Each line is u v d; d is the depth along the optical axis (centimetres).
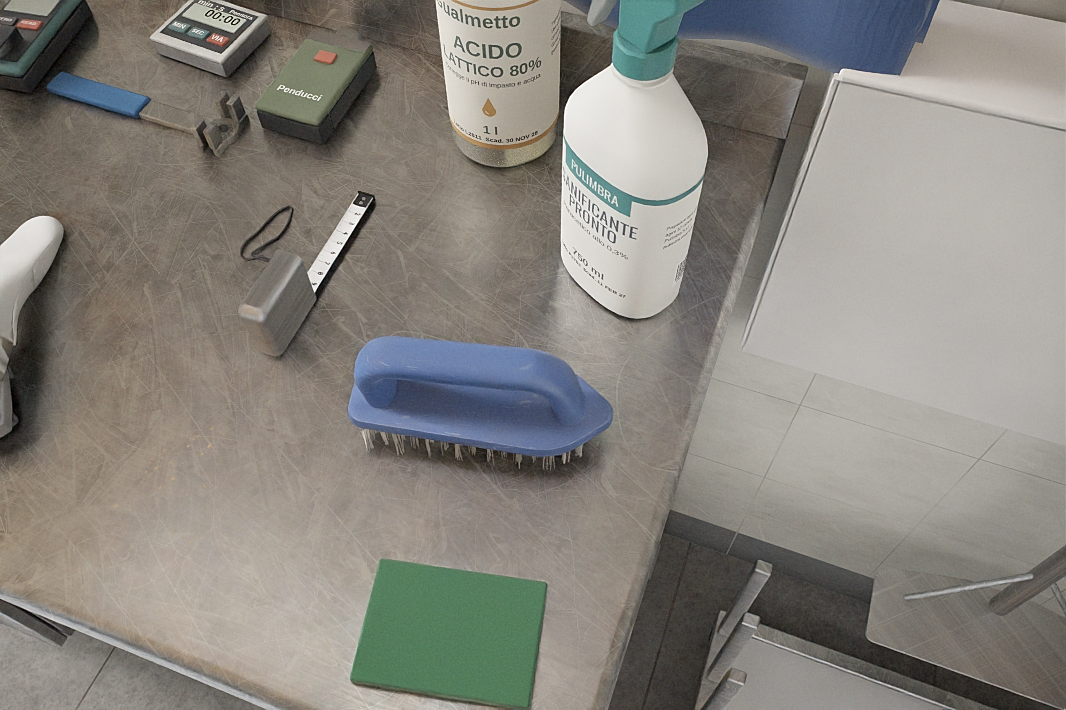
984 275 67.7
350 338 61.1
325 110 69.8
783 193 78.2
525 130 66.3
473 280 63.7
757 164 69.4
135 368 60.1
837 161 62.8
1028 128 54.8
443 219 66.8
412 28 75.3
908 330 77.3
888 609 112.1
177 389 59.1
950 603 112.4
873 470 109.1
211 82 75.4
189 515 54.3
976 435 96.2
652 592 142.5
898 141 59.3
